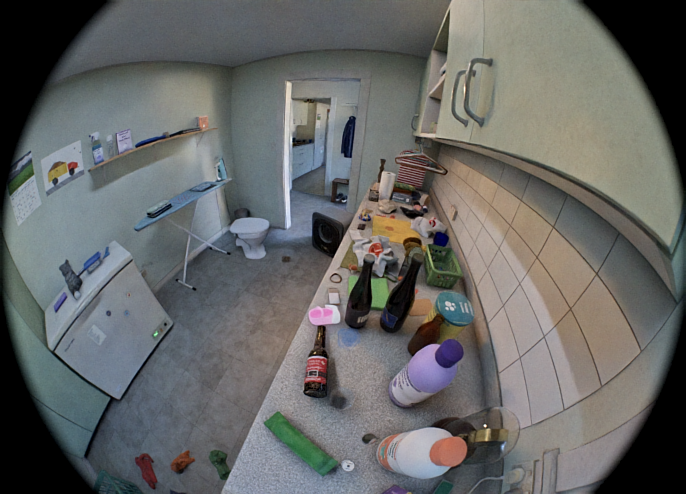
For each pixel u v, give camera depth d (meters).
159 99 0.927
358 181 2.182
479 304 0.646
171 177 1.485
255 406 0.989
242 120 2.010
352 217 2.198
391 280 0.813
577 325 0.190
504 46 0.114
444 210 1.390
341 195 3.831
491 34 0.130
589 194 0.072
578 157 0.064
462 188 1.063
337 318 0.612
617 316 0.088
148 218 1.139
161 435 0.542
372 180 2.140
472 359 0.523
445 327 0.495
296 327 1.581
